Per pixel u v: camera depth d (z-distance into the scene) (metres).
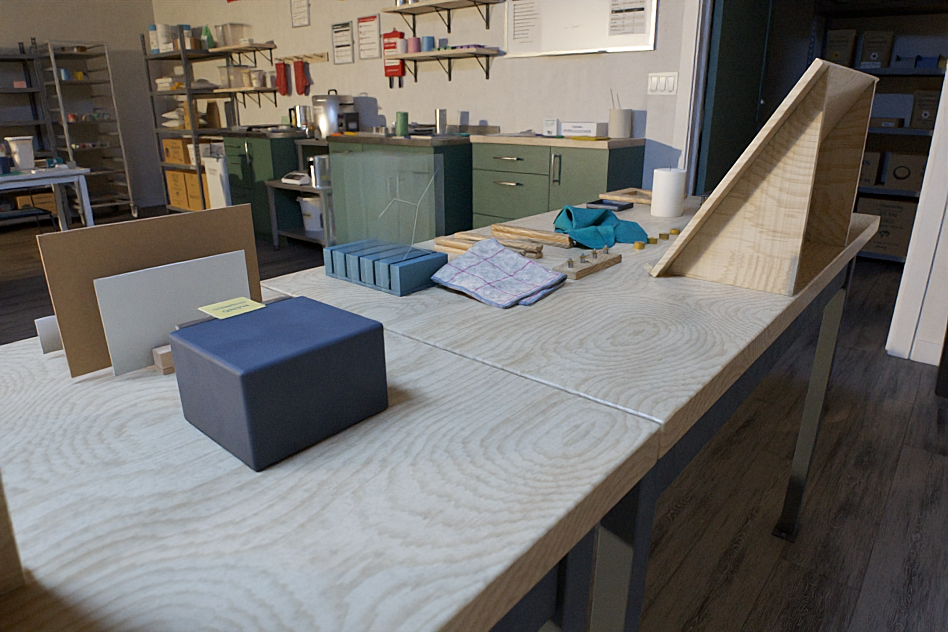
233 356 0.391
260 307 0.484
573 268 0.837
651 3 2.989
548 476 0.391
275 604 0.288
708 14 2.899
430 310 0.706
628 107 3.233
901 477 1.800
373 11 4.288
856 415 2.173
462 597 0.294
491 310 0.705
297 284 0.810
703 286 0.795
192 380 0.424
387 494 0.373
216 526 0.343
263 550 0.325
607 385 0.517
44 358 0.573
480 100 3.872
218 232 0.594
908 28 4.064
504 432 0.444
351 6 4.422
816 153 0.692
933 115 4.005
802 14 4.472
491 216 3.536
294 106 4.758
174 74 6.509
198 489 0.376
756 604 1.347
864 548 1.510
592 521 0.390
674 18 2.951
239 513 0.354
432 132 4.061
